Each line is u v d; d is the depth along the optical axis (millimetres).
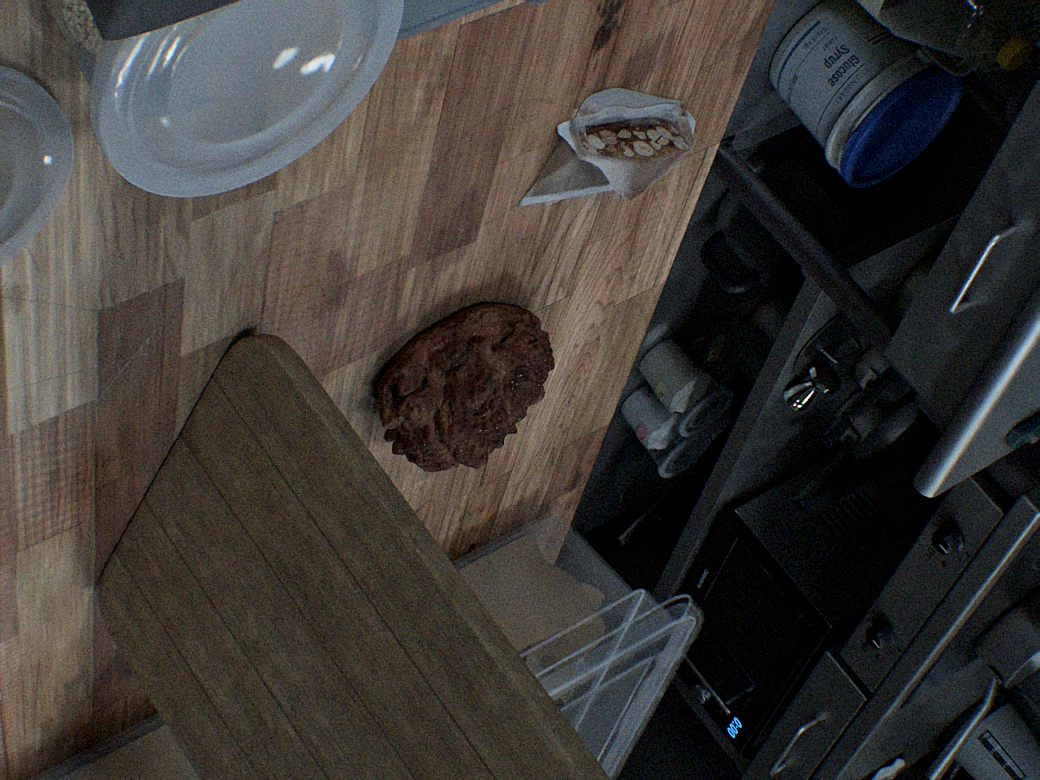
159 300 845
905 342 2394
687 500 4489
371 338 993
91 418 885
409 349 1016
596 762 797
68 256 780
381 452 1106
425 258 964
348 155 850
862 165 2507
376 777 873
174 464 950
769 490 3315
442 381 1019
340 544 871
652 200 1073
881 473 3384
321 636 888
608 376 1229
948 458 2369
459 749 833
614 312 1158
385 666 859
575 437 1274
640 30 924
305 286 913
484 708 819
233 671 936
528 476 1276
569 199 1011
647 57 948
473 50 848
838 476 3362
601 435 1301
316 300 929
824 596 3200
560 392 1201
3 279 765
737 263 3238
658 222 1100
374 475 860
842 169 2478
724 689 3480
